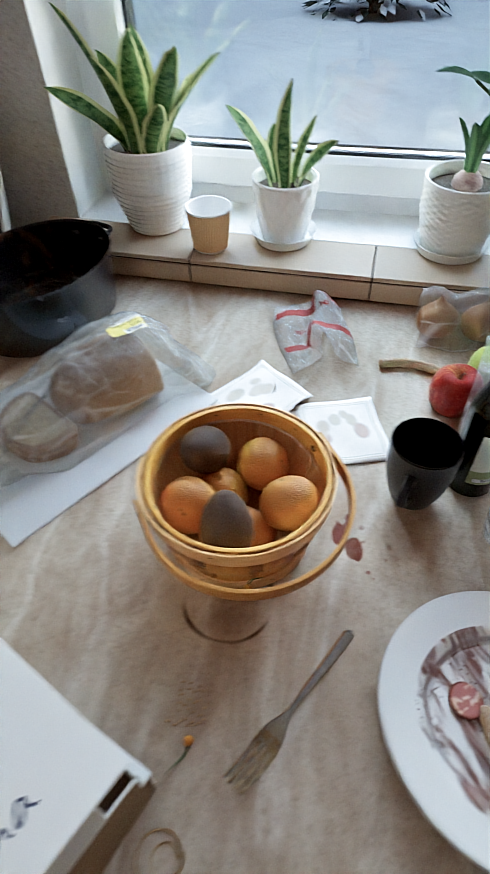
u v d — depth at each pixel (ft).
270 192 3.280
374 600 2.092
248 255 3.533
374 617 2.047
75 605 2.106
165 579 2.171
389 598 2.097
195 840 1.608
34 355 3.123
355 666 1.927
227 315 3.396
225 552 1.810
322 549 2.248
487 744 1.716
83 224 3.469
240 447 2.404
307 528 1.867
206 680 1.906
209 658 1.956
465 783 1.638
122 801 1.425
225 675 1.915
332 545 2.259
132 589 2.145
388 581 2.145
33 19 3.169
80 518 2.380
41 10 3.227
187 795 1.681
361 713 1.825
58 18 3.391
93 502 2.437
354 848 1.589
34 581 2.180
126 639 2.010
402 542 2.263
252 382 2.924
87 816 1.297
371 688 1.877
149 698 1.871
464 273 3.323
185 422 2.224
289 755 1.747
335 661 1.940
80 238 3.541
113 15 3.325
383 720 1.709
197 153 3.829
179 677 1.915
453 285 3.245
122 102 3.197
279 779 1.704
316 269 3.397
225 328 3.304
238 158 3.783
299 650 1.969
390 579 2.150
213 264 3.502
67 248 3.591
